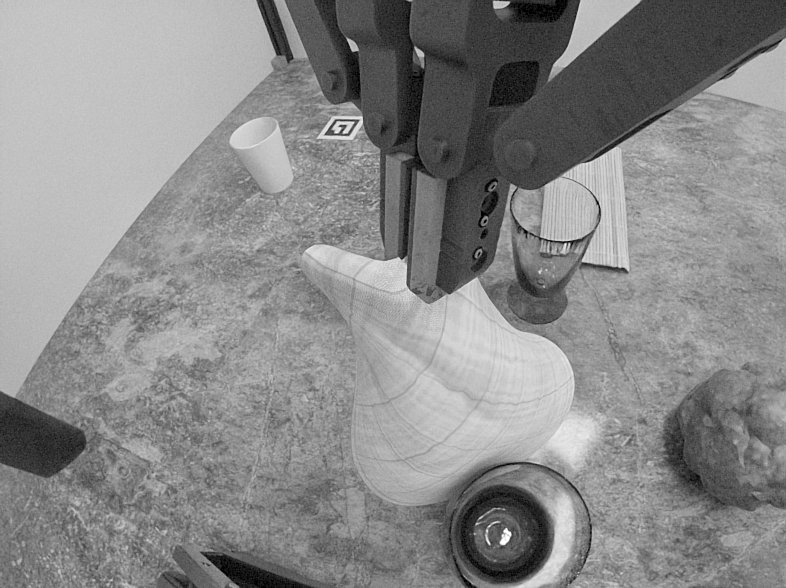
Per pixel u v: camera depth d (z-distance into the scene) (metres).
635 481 0.337
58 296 0.561
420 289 0.104
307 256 0.112
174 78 0.681
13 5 0.371
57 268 0.552
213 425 0.437
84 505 0.394
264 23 0.857
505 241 0.520
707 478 0.273
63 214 0.544
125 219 0.663
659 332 0.416
